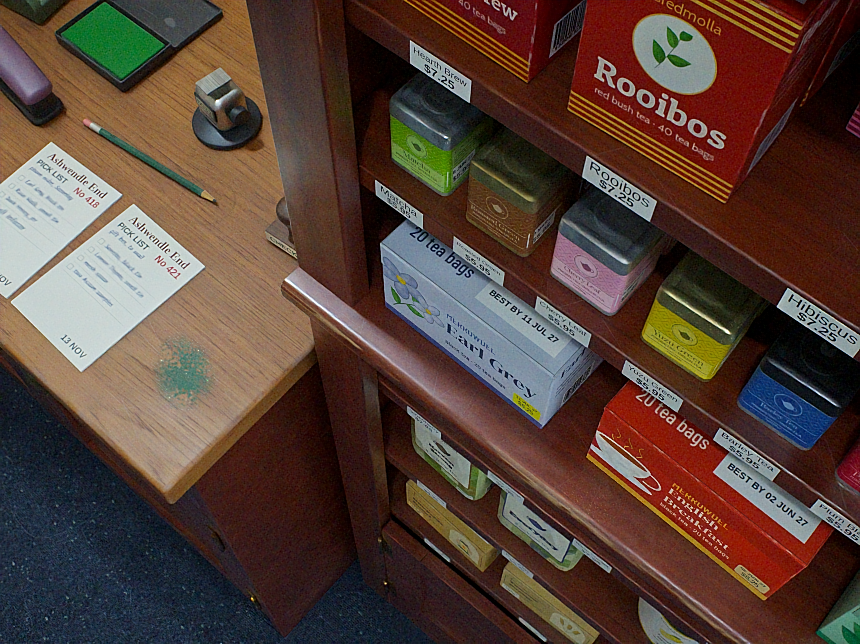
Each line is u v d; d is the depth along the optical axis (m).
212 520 1.046
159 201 1.005
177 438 0.889
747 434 0.550
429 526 1.203
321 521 1.325
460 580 1.193
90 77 1.079
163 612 1.557
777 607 0.650
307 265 0.752
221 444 0.898
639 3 0.396
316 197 0.652
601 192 0.557
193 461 0.880
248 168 1.024
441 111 0.582
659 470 0.625
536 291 0.591
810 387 0.503
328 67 0.532
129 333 0.937
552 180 0.559
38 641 1.534
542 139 0.480
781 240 0.442
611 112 0.454
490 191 0.572
